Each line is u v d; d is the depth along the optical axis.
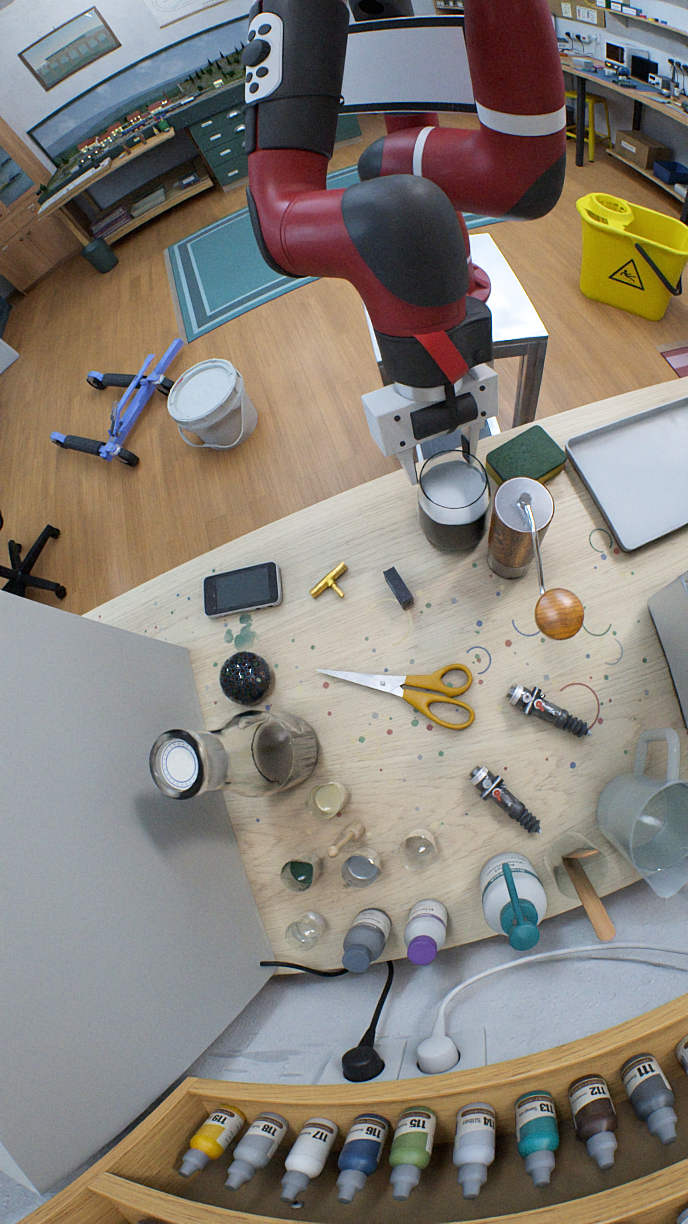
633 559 0.485
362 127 2.320
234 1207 0.118
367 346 1.699
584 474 0.502
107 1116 0.174
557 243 1.565
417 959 0.369
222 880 0.486
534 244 1.598
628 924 0.367
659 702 0.442
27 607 0.360
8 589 1.873
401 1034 0.335
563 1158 0.110
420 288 0.269
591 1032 0.230
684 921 0.308
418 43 0.241
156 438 1.917
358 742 0.540
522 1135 0.124
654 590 0.469
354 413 1.640
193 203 2.553
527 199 0.371
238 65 1.712
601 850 0.427
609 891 0.410
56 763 0.332
